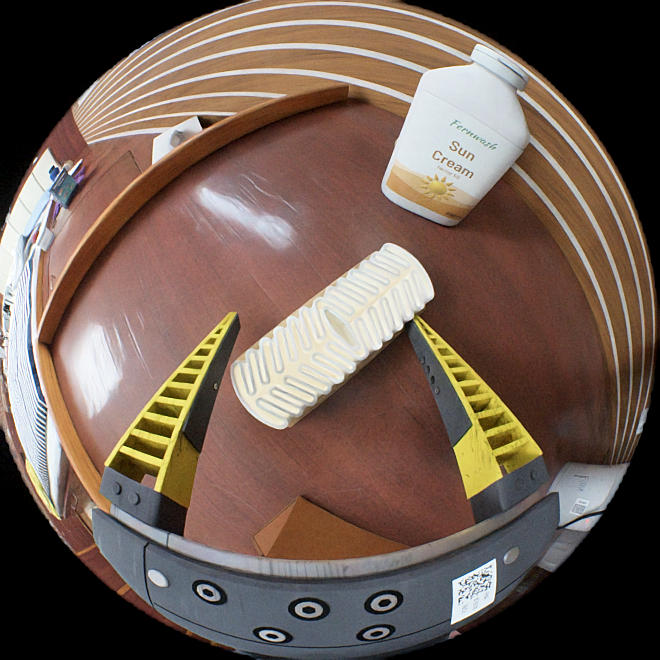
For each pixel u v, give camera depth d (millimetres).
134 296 134
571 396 141
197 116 304
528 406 137
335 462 124
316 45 109
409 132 93
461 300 148
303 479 121
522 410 136
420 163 109
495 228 165
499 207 173
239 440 123
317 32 78
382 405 132
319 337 113
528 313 152
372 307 117
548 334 150
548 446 130
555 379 143
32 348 210
